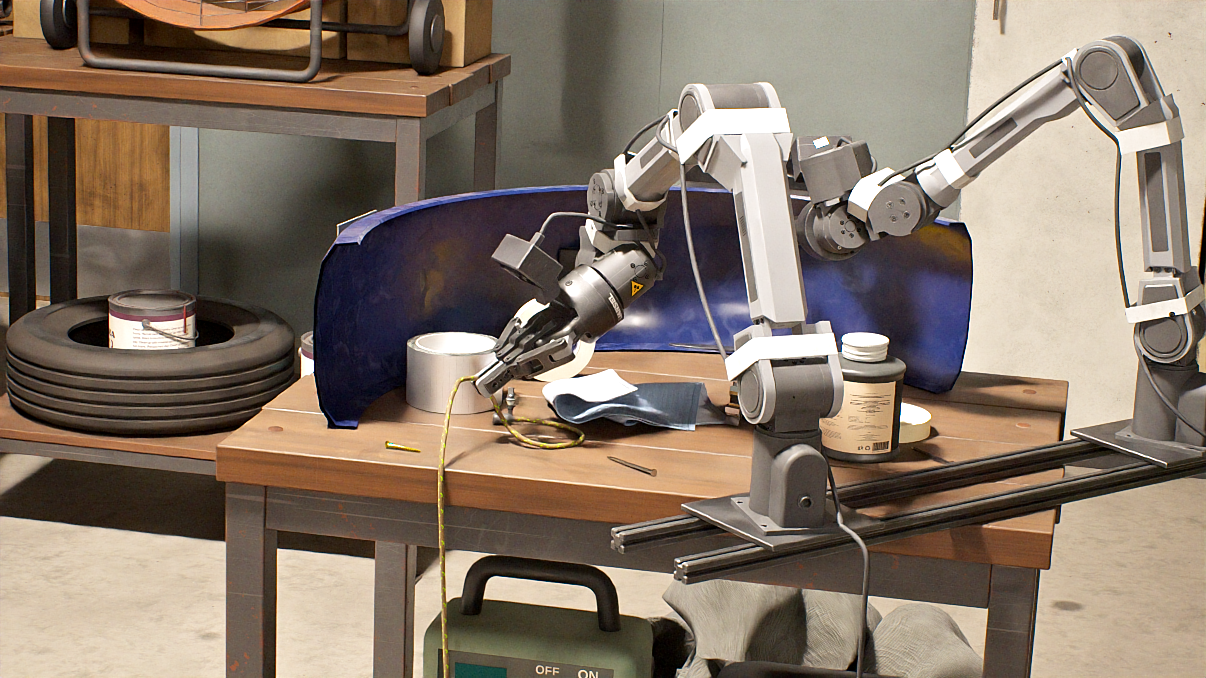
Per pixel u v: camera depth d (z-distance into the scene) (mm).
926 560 2387
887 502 2416
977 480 2489
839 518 2222
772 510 2244
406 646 3134
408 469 2472
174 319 4699
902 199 2629
